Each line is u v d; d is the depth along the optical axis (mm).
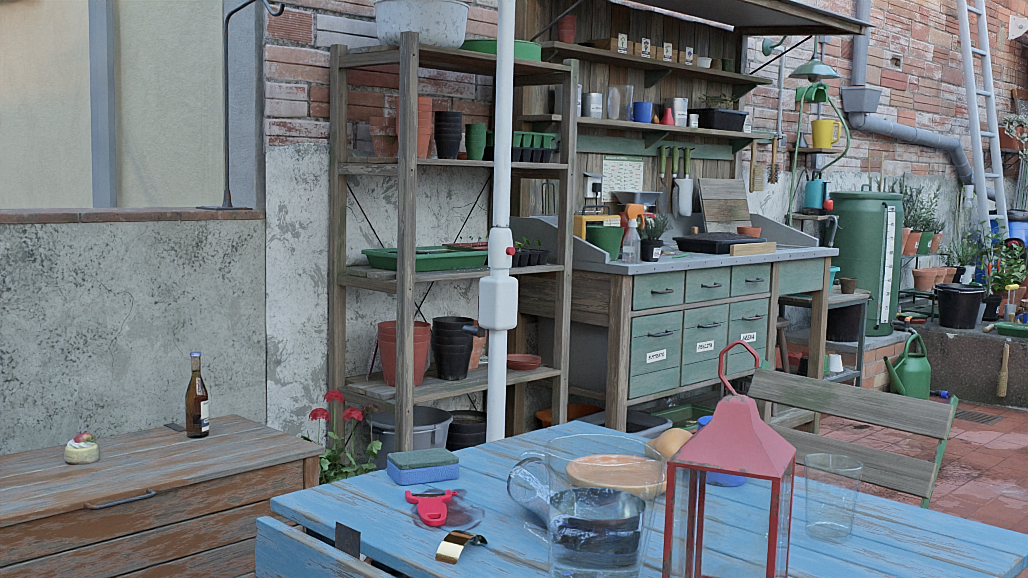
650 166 4262
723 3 3923
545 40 3694
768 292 4083
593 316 3437
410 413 2910
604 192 4045
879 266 5265
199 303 2812
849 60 5646
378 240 3256
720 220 4469
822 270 4420
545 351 3709
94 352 2600
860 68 5571
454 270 3083
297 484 2527
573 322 3597
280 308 3007
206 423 2606
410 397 2904
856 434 4566
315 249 3078
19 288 2446
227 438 2605
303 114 3000
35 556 2056
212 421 2773
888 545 1223
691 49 4136
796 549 1198
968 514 3495
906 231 5797
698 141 4515
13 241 2425
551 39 3718
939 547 1216
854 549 1203
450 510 1301
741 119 4467
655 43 4198
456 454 1562
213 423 2752
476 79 3521
